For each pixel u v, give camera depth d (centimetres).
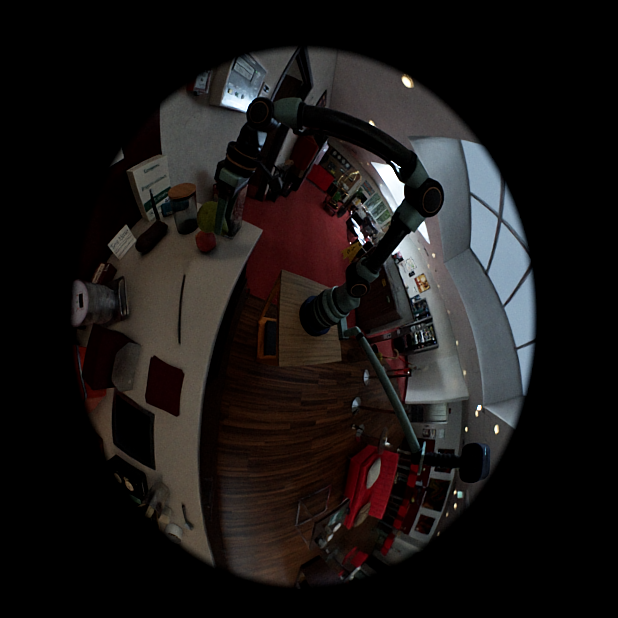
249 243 40.3
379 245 20.1
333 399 145.3
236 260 35.5
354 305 35.2
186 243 25.1
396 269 196.4
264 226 164.8
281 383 115.6
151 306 15.7
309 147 130.9
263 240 155.5
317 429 118.7
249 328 114.0
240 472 58.6
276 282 59.9
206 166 30.2
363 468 91.4
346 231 397.6
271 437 89.9
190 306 23.7
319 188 439.9
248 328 113.4
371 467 90.2
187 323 22.3
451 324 253.6
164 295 18.9
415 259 473.4
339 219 409.7
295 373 127.8
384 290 177.2
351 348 196.5
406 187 9.9
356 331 36.1
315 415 123.9
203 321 25.3
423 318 346.6
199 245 24.5
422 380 310.0
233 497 40.0
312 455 102.4
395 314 162.5
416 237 366.9
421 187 7.0
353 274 28.8
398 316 165.7
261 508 44.9
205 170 31.8
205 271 28.3
